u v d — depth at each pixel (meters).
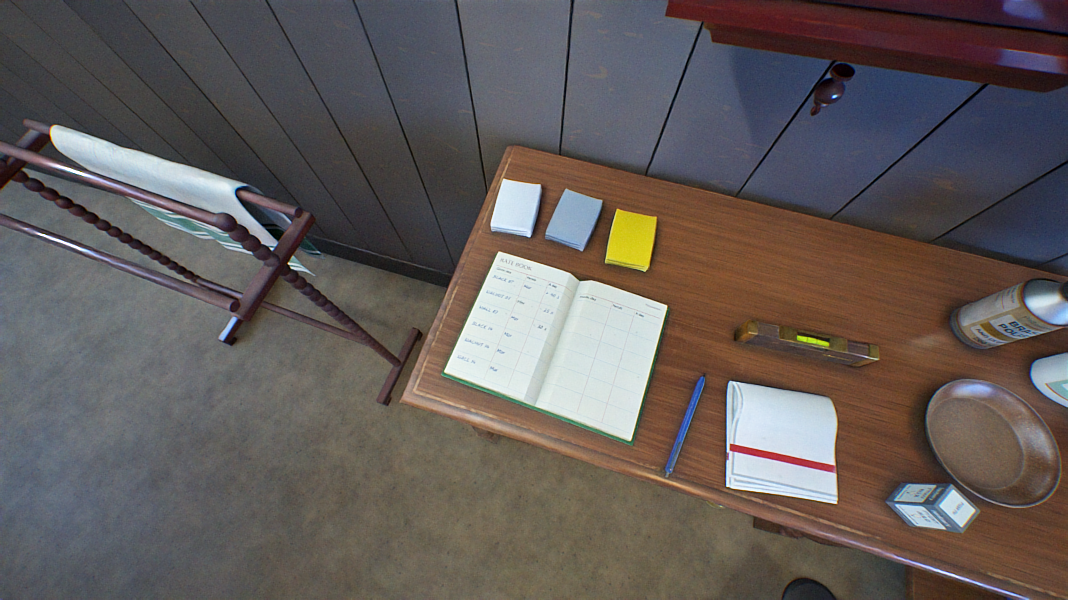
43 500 1.212
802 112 0.516
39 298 1.447
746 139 0.573
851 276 0.599
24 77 1.010
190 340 1.389
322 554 1.159
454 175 0.849
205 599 1.121
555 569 1.143
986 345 0.543
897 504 0.476
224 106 0.872
